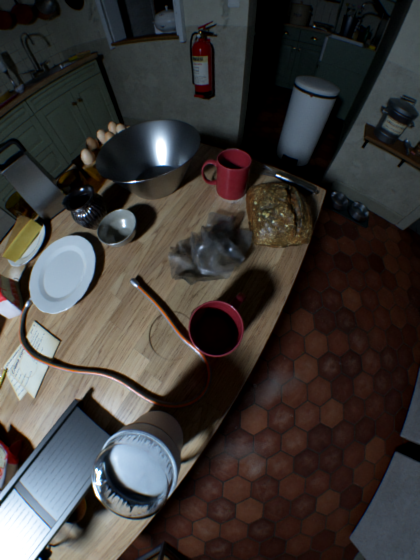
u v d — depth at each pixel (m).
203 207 0.467
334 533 0.556
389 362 0.895
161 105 1.633
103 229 0.432
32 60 1.093
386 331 0.967
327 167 1.408
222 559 0.577
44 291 0.410
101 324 0.379
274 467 0.779
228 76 1.115
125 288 0.404
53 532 0.154
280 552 0.559
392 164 0.944
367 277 1.115
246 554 0.579
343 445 0.767
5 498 0.170
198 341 0.347
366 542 0.413
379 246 1.190
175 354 0.345
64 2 0.870
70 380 0.338
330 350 0.981
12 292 0.394
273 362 0.999
